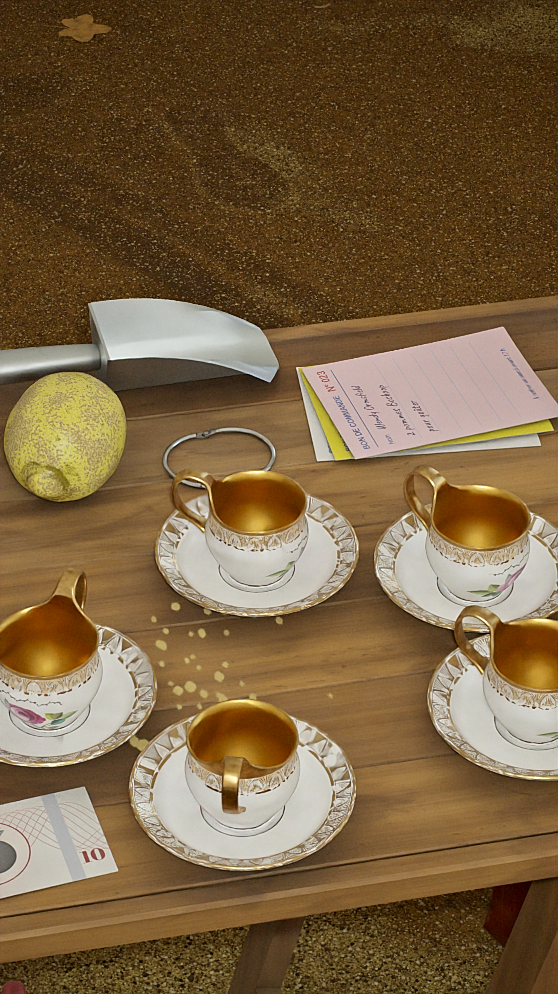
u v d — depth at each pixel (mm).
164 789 1423
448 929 2363
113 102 3538
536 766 1441
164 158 3424
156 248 3253
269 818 1398
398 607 1559
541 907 1561
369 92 3564
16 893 1373
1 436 1693
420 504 1563
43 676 1422
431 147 3450
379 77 3597
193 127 3487
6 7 3750
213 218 3309
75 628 1469
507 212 3324
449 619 1538
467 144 3457
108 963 2329
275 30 3701
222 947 2345
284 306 3153
